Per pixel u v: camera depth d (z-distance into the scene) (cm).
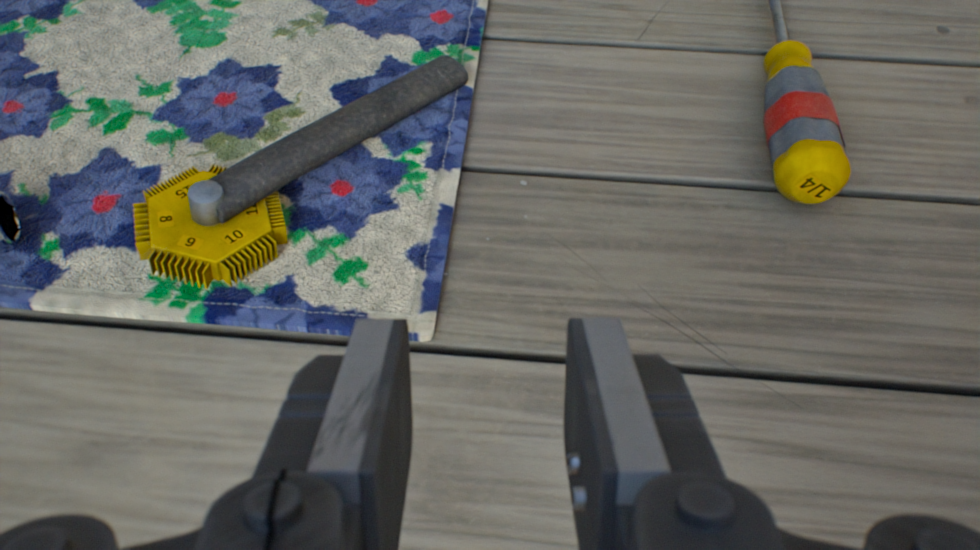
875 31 45.2
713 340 32.7
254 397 31.2
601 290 34.3
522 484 29.0
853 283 34.5
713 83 42.5
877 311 33.6
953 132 40.2
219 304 33.3
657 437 8.6
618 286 34.4
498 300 34.0
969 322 33.2
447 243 35.3
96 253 35.0
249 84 41.9
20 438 30.1
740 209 37.1
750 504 7.4
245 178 34.3
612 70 43.2
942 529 6.9
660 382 10.4
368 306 33.3
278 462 8.9
